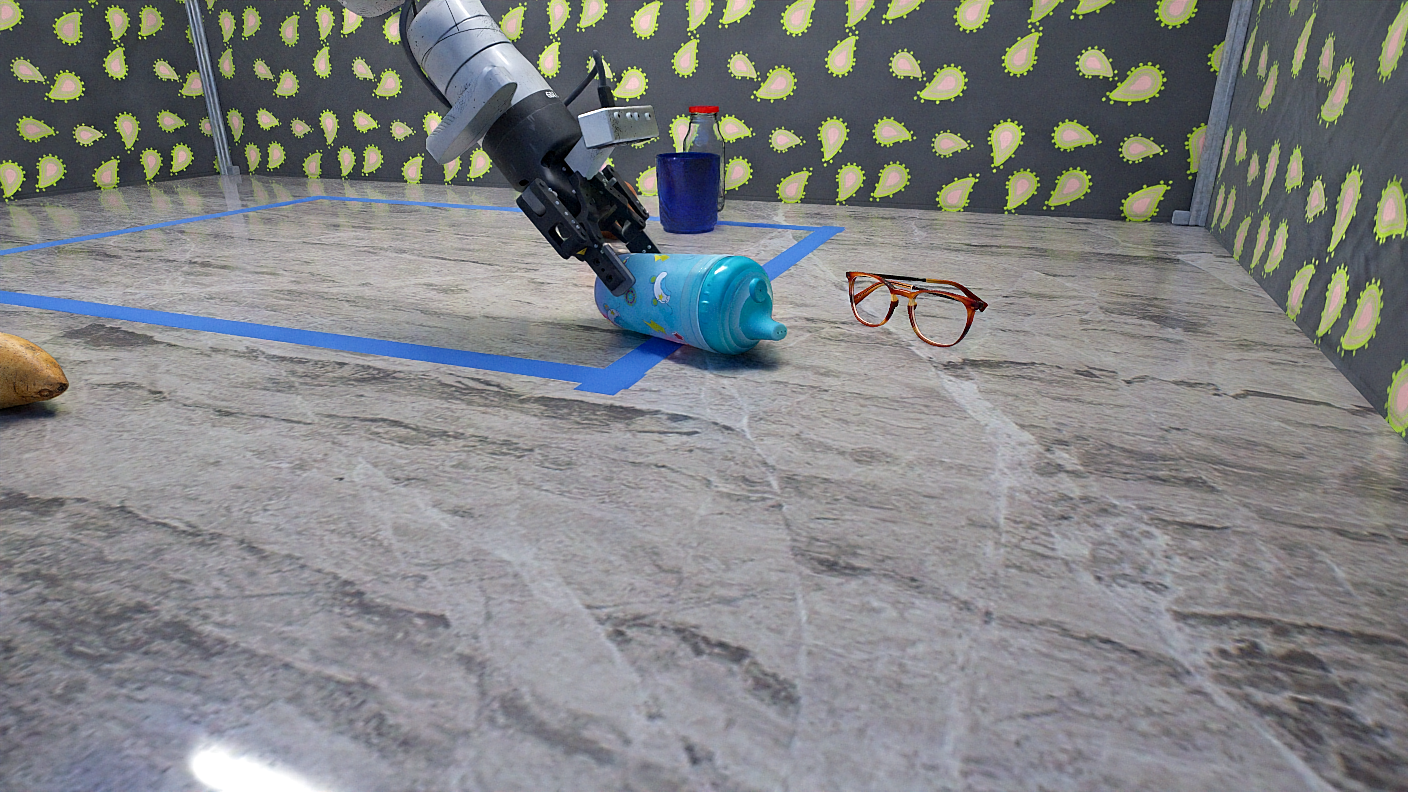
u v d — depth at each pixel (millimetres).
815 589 353
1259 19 1005
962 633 325
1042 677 302
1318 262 680
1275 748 270
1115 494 431
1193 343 666
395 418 531
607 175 729
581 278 887
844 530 399
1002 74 1203
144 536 397
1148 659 310
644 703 290
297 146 1737
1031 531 397
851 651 316
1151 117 1153
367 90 1624
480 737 276
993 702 290
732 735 276
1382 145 584
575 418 529
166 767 265
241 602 347
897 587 355
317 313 764
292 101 1702
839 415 531
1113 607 341
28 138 1468
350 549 385
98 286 866
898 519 408
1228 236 1007
